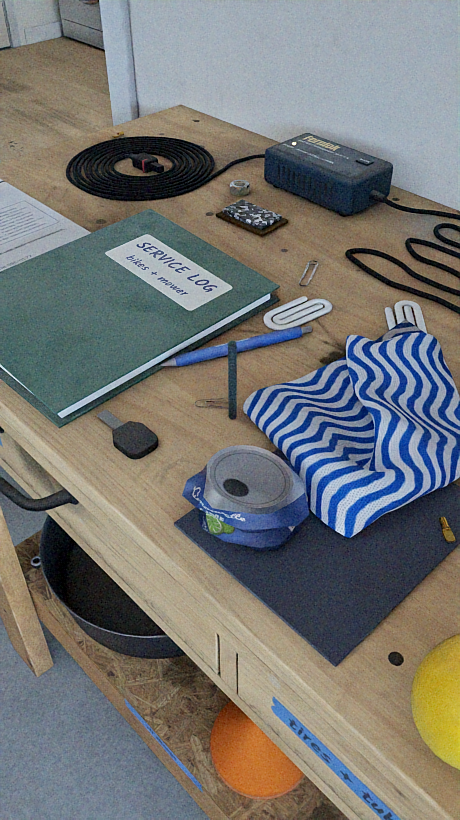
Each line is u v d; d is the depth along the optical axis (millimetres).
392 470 471
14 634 1299
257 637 415
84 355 584
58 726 1279
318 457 477
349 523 454
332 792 519
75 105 3650
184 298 645
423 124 797
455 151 784
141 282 660
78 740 1261
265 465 466
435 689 322
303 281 702
